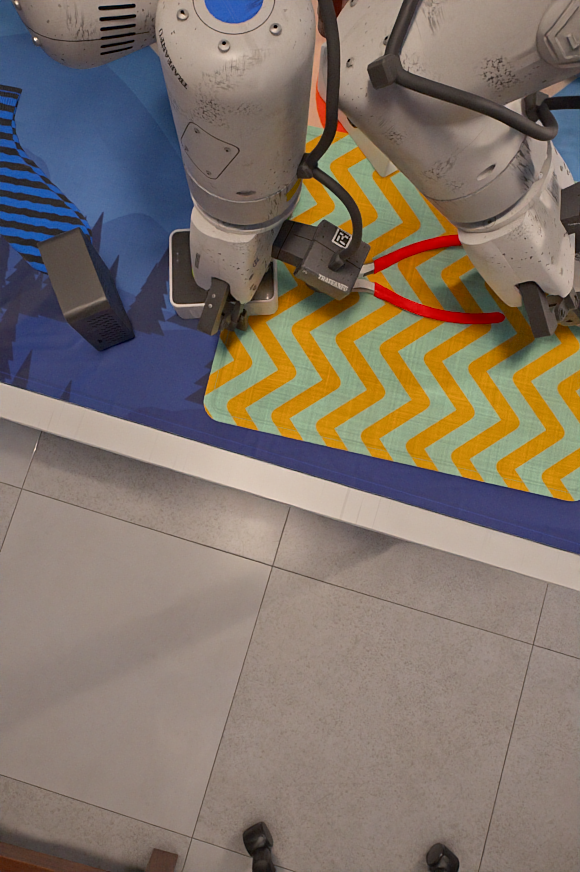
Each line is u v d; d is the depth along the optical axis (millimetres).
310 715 1379
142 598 1416
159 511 1441
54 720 1383
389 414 567
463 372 572
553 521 556
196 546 1430
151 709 1384
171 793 1360
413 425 566
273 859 1341
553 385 570
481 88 298
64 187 602
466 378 571
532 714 1376
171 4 279
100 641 1404
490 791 1355
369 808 1353
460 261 586
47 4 291
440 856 1295
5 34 623
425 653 1395
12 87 613
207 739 1375
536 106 347
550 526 555
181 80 288
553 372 571
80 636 1406
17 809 1359
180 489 1447
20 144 608
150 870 1262
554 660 1390
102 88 615
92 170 604
